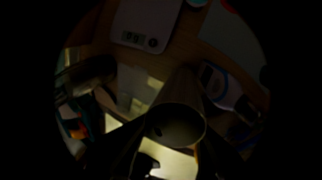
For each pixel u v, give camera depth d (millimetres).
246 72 159
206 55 174
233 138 173
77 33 146
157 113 70
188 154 327
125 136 60
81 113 1122
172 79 114
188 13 145
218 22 135
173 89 82
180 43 178
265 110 169
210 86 97
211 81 97
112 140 53
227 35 141
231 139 175
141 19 156
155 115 71
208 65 124
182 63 194
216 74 90
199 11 137
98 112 1515
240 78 169
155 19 151
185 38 171
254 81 158
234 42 142
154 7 139
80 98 1002
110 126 361
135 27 166
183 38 172
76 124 1461
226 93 72
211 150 56
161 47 173
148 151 368
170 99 66
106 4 159
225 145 54
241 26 118
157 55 199
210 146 59
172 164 382
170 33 159
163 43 169
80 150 1998
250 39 122
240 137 148
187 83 98
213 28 145
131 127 71
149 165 380
